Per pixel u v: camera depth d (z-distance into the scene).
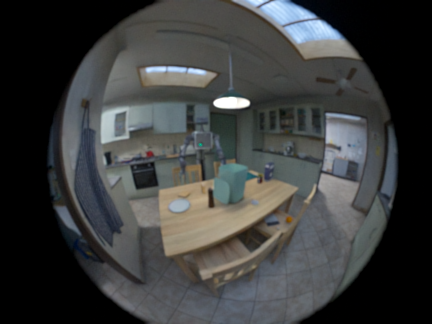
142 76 1.138
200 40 0.618
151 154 2.216
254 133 3.256
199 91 2.356
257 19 0.269
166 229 0.559
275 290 0.423
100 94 0.356
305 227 1.181
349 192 1.586
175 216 0.697
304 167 1.952
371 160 0.612
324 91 1.260
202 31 0.496
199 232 0.571
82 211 0.181
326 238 0.800
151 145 2.369
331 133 2.999
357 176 1.943
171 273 0.649
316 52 0.434
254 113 3.092
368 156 0.695
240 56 1.004
